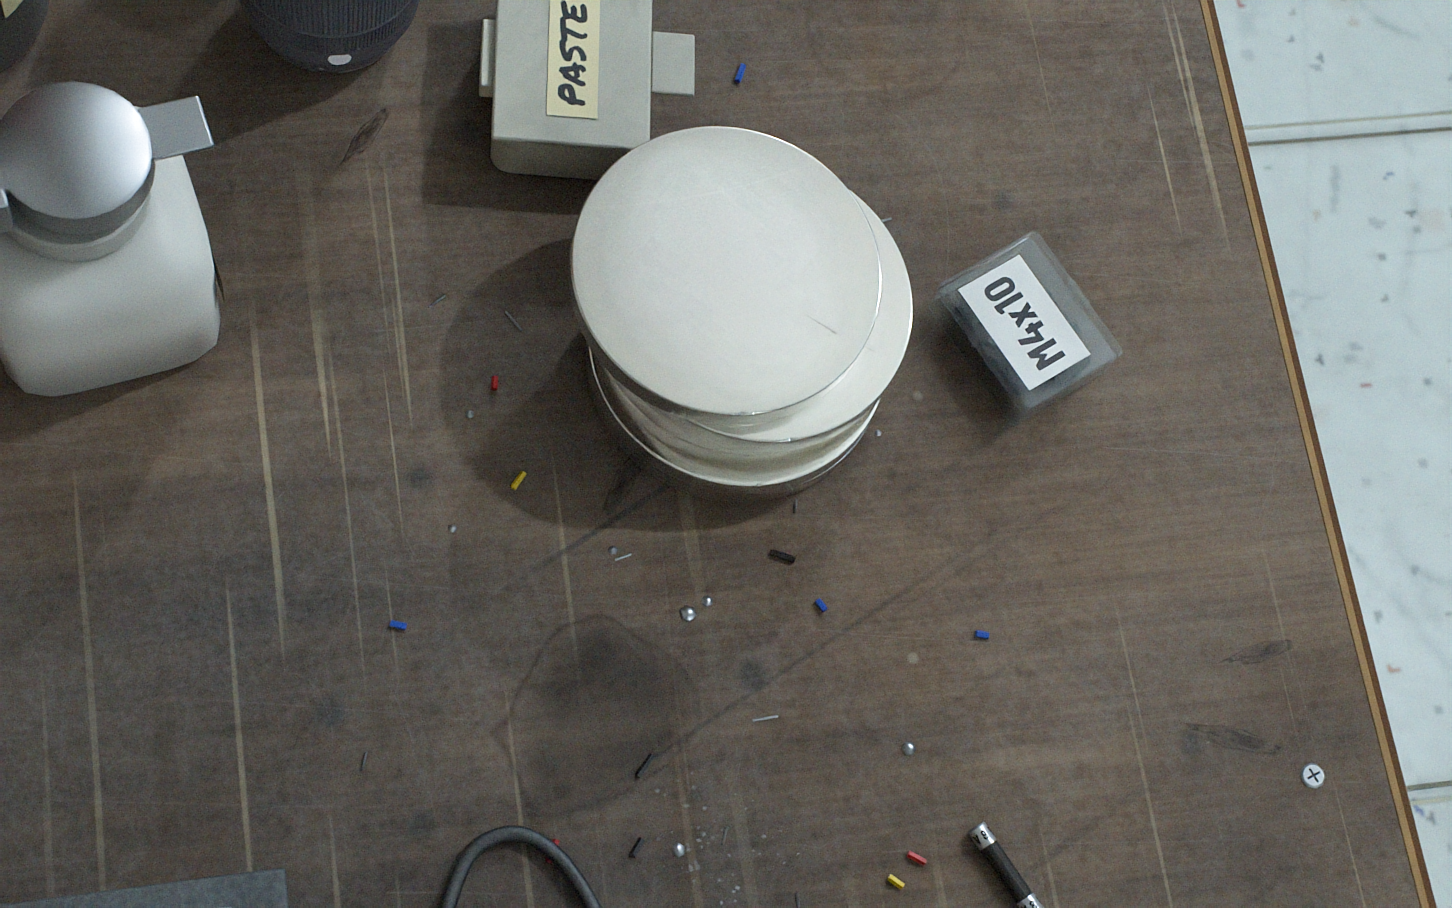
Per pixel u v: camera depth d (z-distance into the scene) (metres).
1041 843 0.727
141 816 0.687
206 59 0.771
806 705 0.730
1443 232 1.747
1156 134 0.818
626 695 0.722
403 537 0.728
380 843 0.695
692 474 0.728
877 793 0.724
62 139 0.649
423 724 0.709
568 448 0.746
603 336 0.706
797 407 0.714
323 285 0.751
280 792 0.696
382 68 0.780
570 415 0.750
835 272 0.726
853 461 0.760
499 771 0.708
